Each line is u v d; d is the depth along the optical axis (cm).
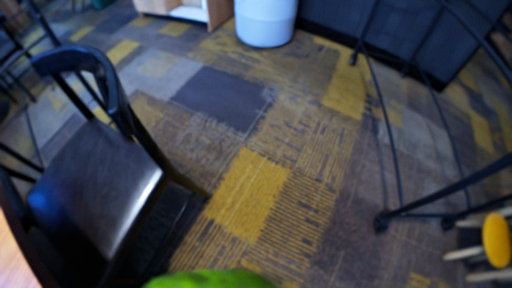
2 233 16.1
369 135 110.2
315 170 100.0
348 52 151.4
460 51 97.4
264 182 97.4
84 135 57.0
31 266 15.2
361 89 129.3
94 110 122.8
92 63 37.2
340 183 96.1
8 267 14.1
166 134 111.7
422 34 109.3
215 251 81.4
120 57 152.7
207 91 127.6
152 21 183.3
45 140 111.0
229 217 89.1
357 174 98.2
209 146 107.6
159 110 120.6
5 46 112.3
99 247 40.3
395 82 134.8
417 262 72.7
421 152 103.6
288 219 88.2
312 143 107.9
